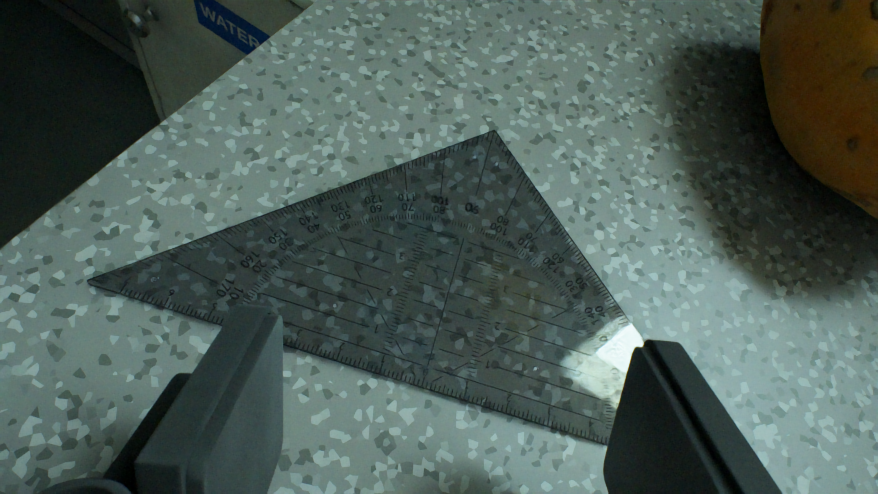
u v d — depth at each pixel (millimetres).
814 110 162
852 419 155
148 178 150
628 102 192
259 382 92
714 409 87
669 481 88
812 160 168
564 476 135
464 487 130
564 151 178
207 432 74
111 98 1225
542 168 174
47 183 1118
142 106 1229
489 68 188
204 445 72
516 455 135
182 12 665
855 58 153
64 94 1210
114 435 123
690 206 177
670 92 198
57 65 1237
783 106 173
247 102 166
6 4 1284
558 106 186
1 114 1165
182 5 655
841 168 157
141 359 131
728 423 84
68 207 143
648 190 177
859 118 152
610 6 212
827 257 178
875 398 159
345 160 163
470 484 131
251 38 626
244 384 83
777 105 177
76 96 1212
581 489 135
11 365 125
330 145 164
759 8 227
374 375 138
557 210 168
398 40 187
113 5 1173
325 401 133
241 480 86
